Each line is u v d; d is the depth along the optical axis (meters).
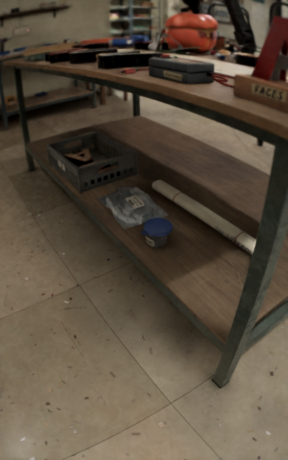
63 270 1.327
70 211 1.677
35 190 1.875
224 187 1.424
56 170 1.599
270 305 0.881
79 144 1.876
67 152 1.675
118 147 1.552
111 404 0.864
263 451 0.704
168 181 1.469
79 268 1.335
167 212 1.268
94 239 1.487
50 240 1.487
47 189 1.877
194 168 1.577
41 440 0.754
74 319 1.125
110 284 1.262
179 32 1.150
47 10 2.838
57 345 1.033
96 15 3.189
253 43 1.135
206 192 1.388
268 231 0.537
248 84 0.464
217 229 1.139
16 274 1.308
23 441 0.745
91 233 1.523
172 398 0.877
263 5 4.286
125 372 0.954
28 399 0.863
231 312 0.870
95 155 1.716
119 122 2.198
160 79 0.605
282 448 0.700
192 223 1.207
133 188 1.367
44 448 0.734
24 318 1.122
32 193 1.848
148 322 1.112
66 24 3.077
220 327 0.832
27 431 0.773
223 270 1.005
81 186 1.381
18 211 1.697
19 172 2.093
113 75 0.675
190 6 1.314
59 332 1.077
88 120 2.957
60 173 1.552
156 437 0.775
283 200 0.483
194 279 0.978
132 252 1.089
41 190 1.871
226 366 0.818
